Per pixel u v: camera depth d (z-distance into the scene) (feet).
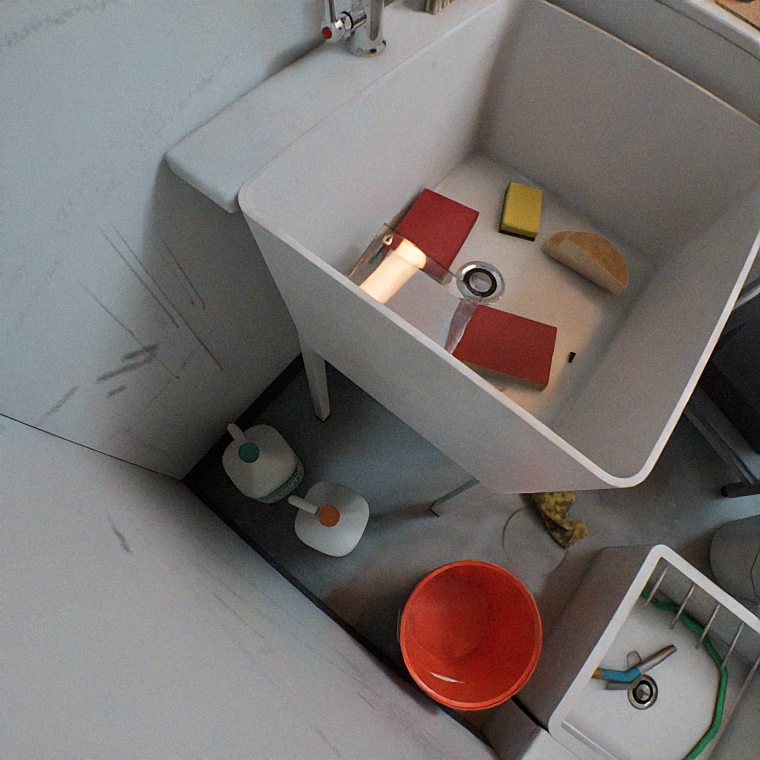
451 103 2.264
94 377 2.025
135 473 2.669
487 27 2.039
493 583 3.401
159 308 2.120
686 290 1.920
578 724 3.332
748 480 3.724
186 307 2.293
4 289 1.365
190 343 2.534
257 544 3.766
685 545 3.941
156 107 1.414
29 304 1.487
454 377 1.375
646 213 2.491
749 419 3.642
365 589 3.729
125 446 2.618
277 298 3.056
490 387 1.293
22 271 1.385
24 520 1.171
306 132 1.597
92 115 1.249
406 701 2.665
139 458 2.847
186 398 2.887
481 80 2.359
